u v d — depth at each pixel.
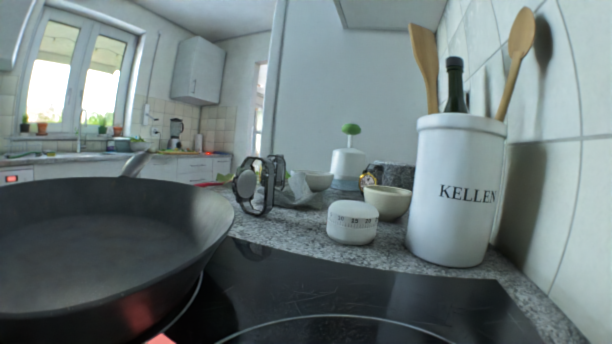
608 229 0.050
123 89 1.766
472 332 0.088
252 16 2.015
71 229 0.145
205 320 0.100
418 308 0.120
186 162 1.952
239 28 2.275
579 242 0.080
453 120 0.178
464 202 0.177
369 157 0.722
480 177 0.169
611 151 0.052
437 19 0.513
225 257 0.179
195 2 1.654
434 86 0.253
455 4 0.362
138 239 0.169
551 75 0.118
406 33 0.639
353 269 0.177
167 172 1.746
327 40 0.735
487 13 0.228
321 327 0.107
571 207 0.098
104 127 1.536
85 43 1.216
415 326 0.103
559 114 0.115
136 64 1.757
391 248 0.238
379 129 0.704
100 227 0.170
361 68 0.705
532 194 0.162
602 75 0.050
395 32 0.651
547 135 0.138
